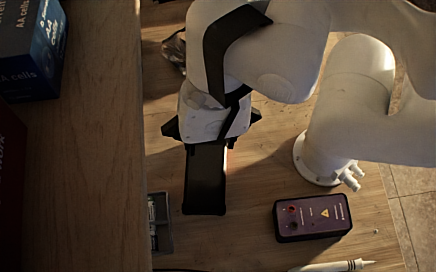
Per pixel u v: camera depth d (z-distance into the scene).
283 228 0.700
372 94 0.495
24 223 0.311
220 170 0.779
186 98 0.543
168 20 0.974
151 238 0.727
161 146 0.826
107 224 0.308
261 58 0.405
